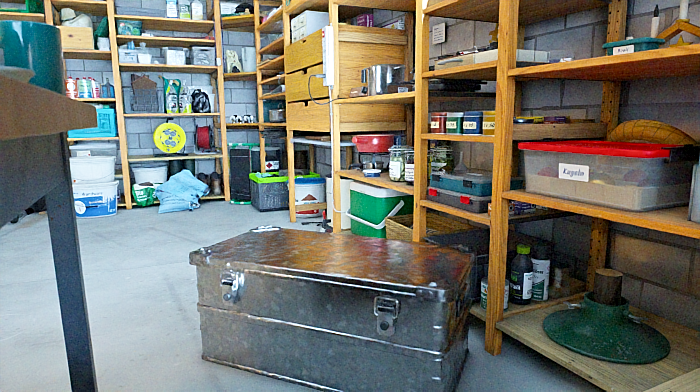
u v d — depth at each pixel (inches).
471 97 74.97
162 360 56.49
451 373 47.35
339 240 59.86
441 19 93.32
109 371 54.01
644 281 59.01
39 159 24.16
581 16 64.07
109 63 163.55
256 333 52.51
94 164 138.93
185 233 120.64
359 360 47.40
